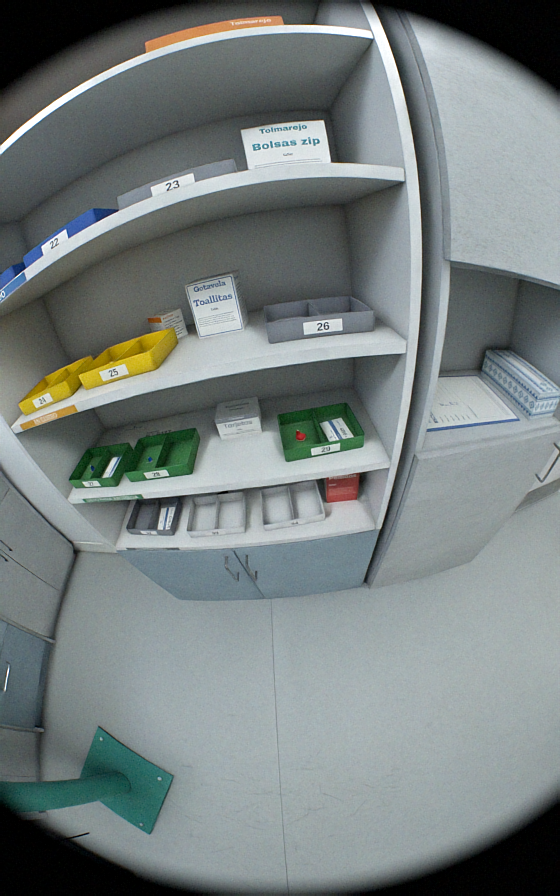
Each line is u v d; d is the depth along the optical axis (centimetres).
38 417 39.4
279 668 88.5
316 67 11.2
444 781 32.4
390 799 33.3
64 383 39.4
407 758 47.2
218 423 61.1
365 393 63.1
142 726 65.8
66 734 51.6
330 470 52.5
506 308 54.6
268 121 27.5
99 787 26.7
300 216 43.9
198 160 33.0
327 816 32.0
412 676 74.9
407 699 67.9
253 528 73.8
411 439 50.4
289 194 29.0
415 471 50.7
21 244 34.0
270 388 73.2
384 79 9.0
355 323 37.6
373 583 95.9
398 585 107.5
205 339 47.1
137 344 47.1
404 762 46.1
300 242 48.0
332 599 109.2
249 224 44.7
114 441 72.3
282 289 55.4
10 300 26.7
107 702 72.3
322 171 19.8
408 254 26.8
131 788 37.2
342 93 17.6
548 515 106.9
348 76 12.8
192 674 87.9
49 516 117.3
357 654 88.1
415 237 24.7
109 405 72.8
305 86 16.6
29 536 100.1
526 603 79.1
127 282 50.1
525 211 16.7
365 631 95.1
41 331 48.8
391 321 38.8
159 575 87.5
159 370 39.7
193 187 20.4
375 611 100.9
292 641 97.2
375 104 14.1
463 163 14.8
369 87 12.0
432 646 82.2
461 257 23.9
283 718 71.2
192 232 44.7
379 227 31.6
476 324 59.3
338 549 75.6
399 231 26.6
